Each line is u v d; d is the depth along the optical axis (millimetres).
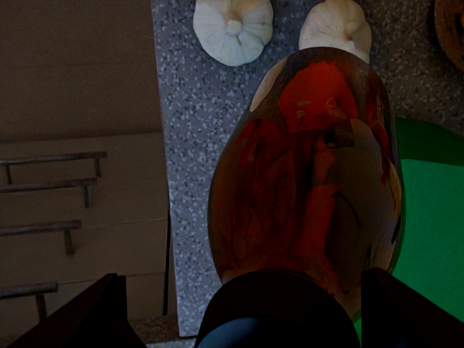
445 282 325
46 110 1327
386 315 96
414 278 323
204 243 469
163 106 426
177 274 477
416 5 421
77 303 101
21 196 924
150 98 1342
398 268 319
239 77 425
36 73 1297
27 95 1311
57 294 654
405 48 431
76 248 752
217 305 114
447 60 438
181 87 423
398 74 437
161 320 527
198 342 110
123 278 115
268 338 105
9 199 916
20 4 1245
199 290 484
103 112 1342
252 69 424
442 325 87
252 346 106
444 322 88
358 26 382
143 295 640
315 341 102
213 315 112
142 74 1321
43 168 1040
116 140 1176
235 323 105
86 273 692
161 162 1040
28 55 1282
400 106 446
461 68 387
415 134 389
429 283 325
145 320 529
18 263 725
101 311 99
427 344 81
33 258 734
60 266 711
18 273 702
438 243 316
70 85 1313
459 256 320
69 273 694
